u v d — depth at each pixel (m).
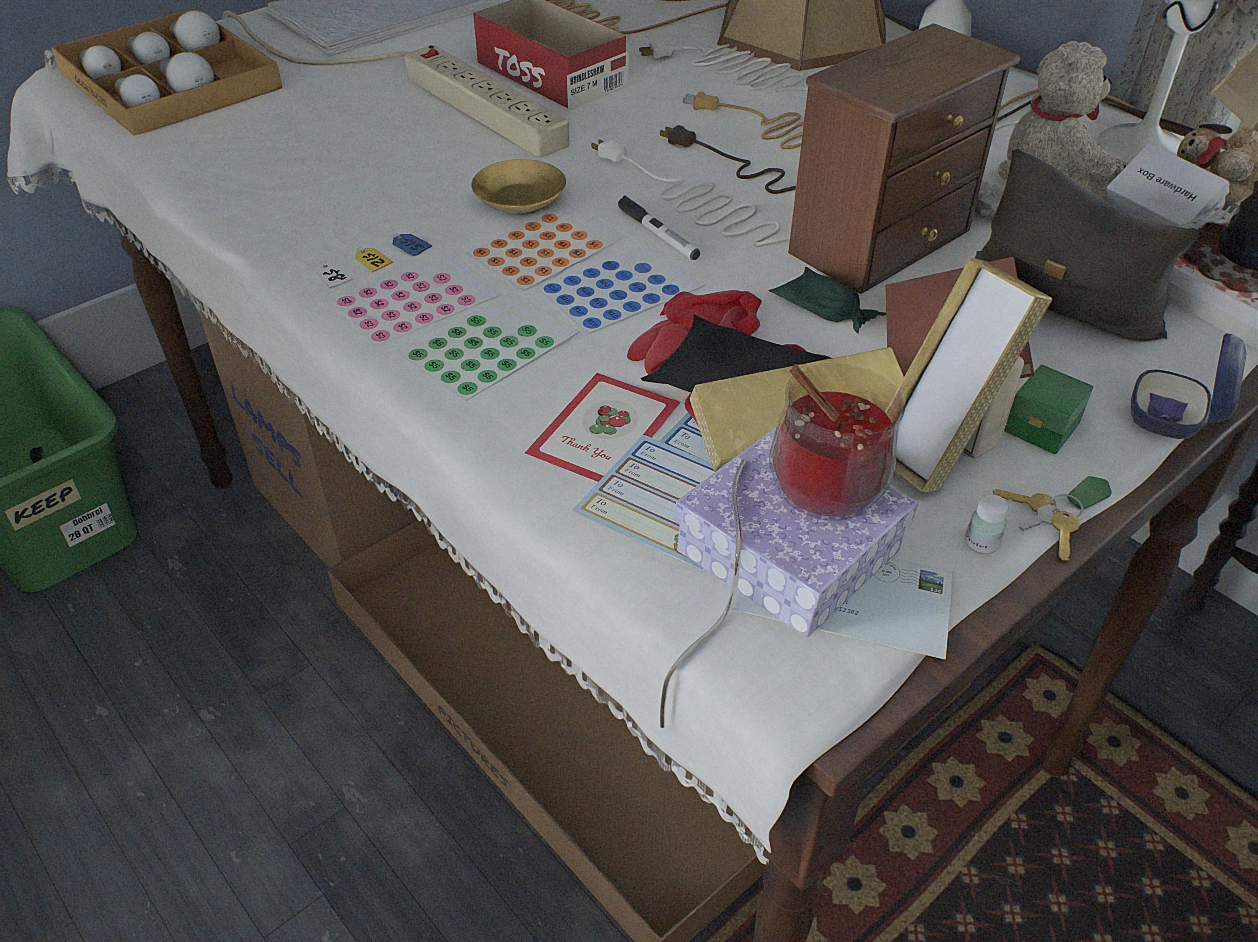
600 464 0.978
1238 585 1.860
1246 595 1.857
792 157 1.384
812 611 0.813
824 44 1.563
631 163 1.371
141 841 1.562
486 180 1.308
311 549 1.961
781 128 1.439
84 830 1.574
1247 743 1.683
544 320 1.132
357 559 1.847
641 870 1.528
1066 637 1.826
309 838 1.566
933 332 0.929
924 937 1.460
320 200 1.305
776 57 1.577
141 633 1.826
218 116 1.458
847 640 0.843
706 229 1.262
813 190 1.150
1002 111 1.476
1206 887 1.510
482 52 1.556
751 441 0.959
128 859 1.542
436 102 1.489
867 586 0.875
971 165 1.181
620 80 1.510
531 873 1.530
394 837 1.567
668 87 1.525
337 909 1.492
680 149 1.398
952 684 0.825
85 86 1.480
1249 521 1.686
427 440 1.011
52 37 1.886
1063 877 1.520
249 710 1.719
